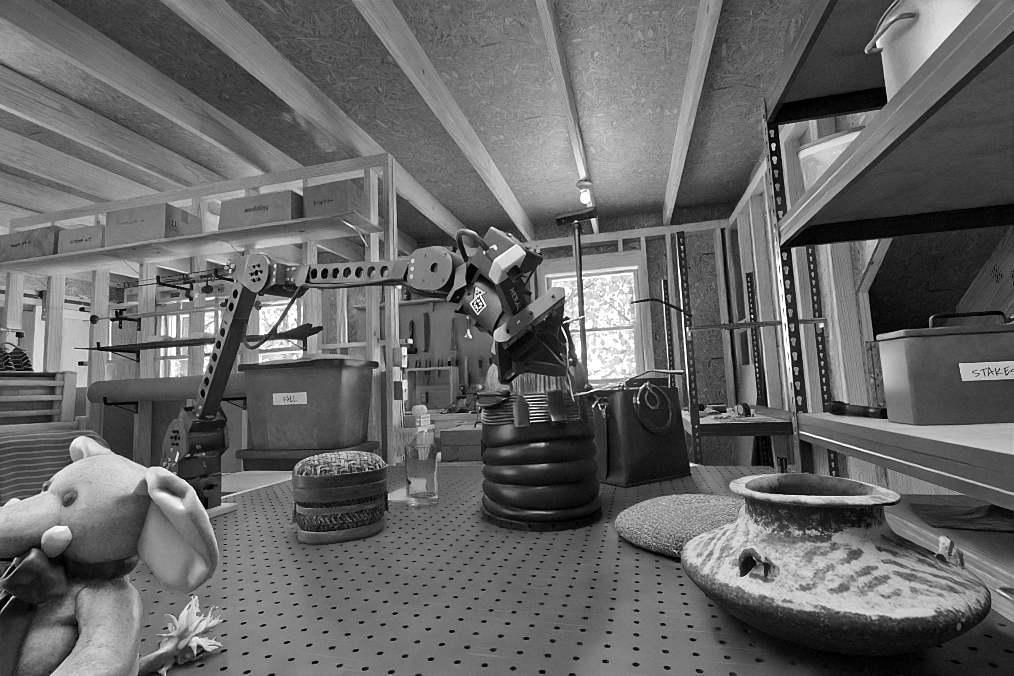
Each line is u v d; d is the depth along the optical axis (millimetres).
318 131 2865
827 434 1048
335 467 790
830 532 416
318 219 2495
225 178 3411
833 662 401
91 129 2554
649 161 3433
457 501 1042
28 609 340
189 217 2944
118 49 2093
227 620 524
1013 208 1181
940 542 429
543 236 4697
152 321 3184
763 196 3400
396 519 915
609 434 1167
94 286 3243
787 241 1236
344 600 563
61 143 2871
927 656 403
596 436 1193
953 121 767
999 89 683
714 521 657
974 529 848
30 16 1778
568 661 420
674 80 2518
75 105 2484
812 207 1044
